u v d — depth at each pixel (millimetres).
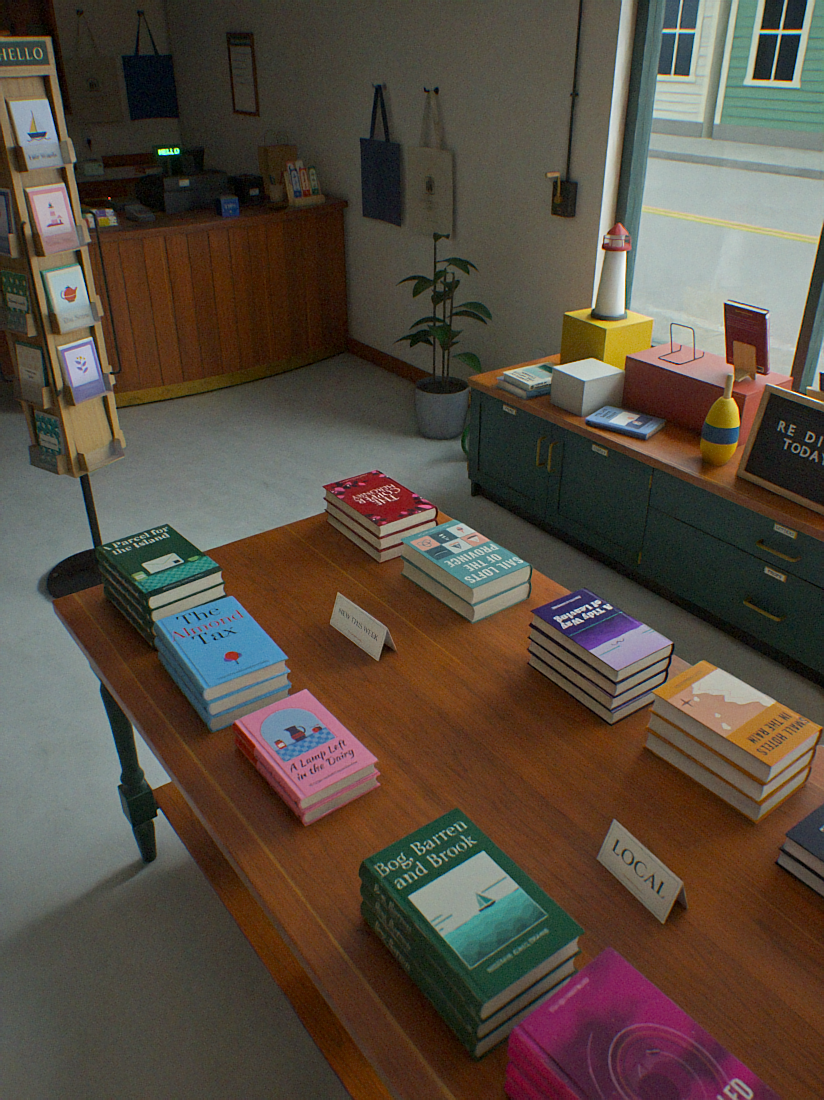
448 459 4317
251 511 3858
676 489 2997
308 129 5340
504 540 3642
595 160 3709
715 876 1277
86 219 4376
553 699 1611
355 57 4777
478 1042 1027
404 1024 1088
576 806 1391
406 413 4826
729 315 3045
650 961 1161
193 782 1435
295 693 1626
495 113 4083
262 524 3758
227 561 2024
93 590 1921
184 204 4859
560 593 1911
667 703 1439
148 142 6623
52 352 2829
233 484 4084
